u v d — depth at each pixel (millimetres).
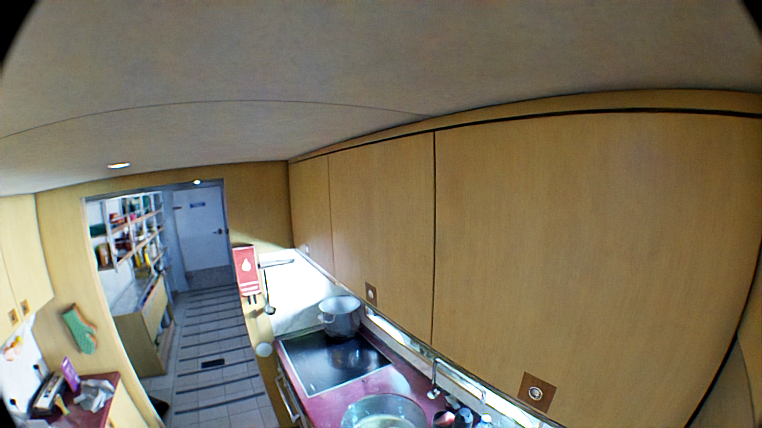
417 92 351
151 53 136
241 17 132
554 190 338
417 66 256
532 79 264
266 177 1461
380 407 1211
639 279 245
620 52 150
